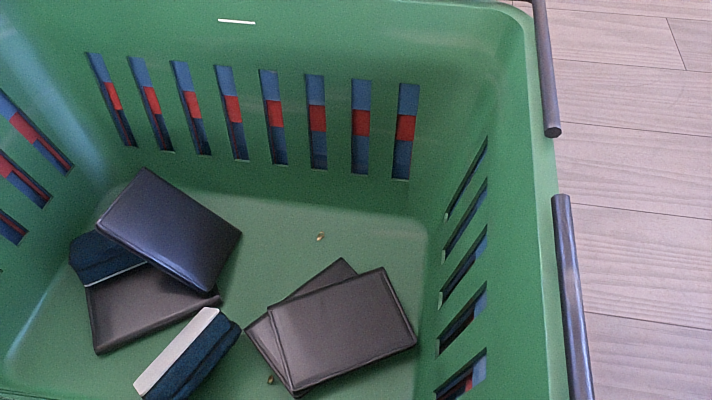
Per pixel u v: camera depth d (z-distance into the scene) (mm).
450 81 373
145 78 428
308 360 385
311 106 425
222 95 427
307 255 466
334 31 360
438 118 398
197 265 426
